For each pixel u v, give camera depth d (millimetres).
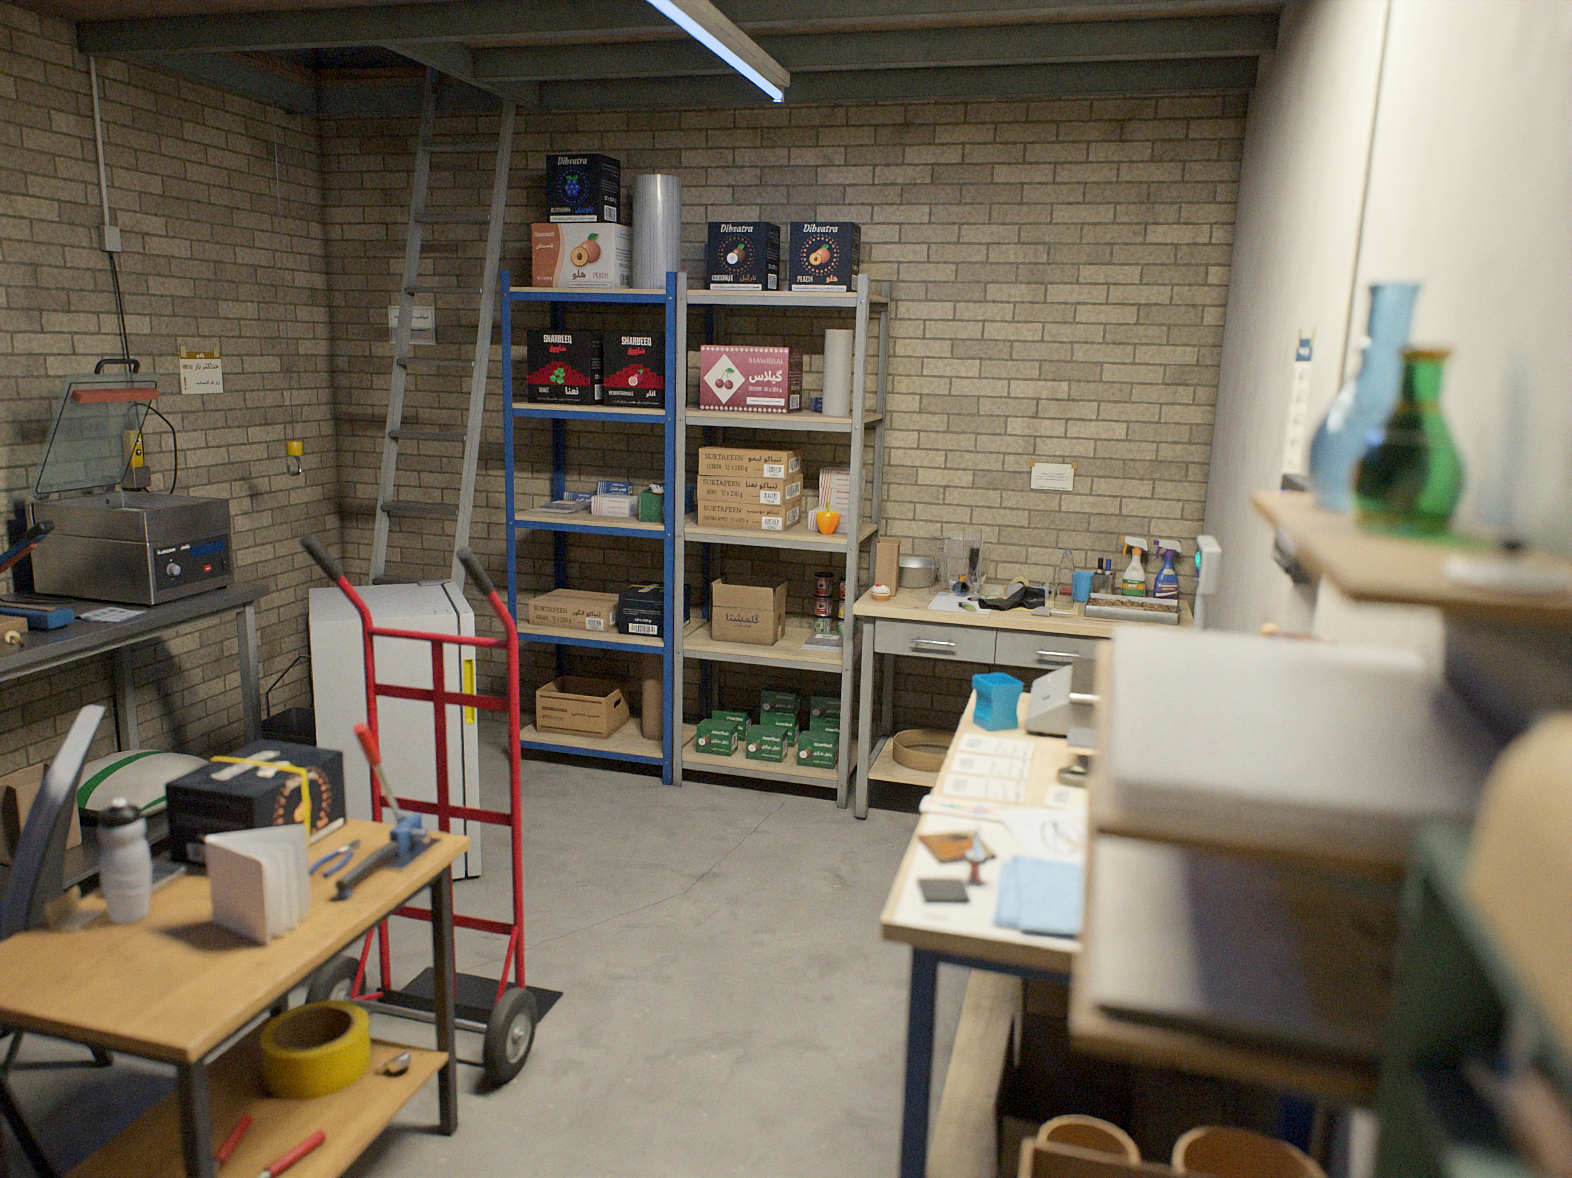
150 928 1925
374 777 2709
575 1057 2683
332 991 2668
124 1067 2600
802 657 4116
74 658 3095
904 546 4385
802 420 3947
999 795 2079
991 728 2433
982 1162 2145
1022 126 3983
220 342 4277
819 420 3931
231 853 1890
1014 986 2745
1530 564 903
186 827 2139
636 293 4018
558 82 4191
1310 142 2427
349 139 4676
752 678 4661
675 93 4084
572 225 4140
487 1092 2550
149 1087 2534
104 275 3763
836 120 4147
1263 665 1346
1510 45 1188
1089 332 4056
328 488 4947
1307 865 847
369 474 4957
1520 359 1082
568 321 4574
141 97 3846
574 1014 2855
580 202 4126
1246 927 1060
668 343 4017
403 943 3165
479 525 4861
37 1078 2554
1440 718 1163
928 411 4261
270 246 4488
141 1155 2043
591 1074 2623
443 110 4339
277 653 4720
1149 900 1107
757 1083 2608
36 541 3081
